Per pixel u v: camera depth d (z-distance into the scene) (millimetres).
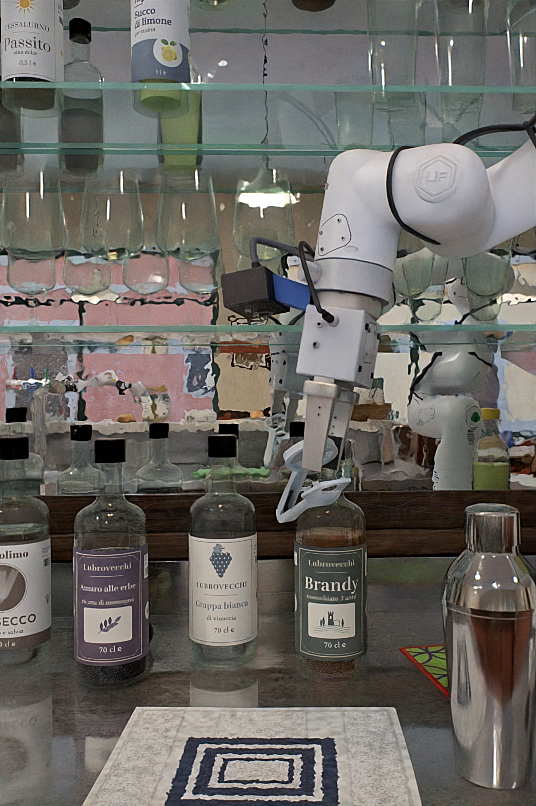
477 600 570
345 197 639
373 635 948
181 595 1038
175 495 1043
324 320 625
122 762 616
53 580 1031
